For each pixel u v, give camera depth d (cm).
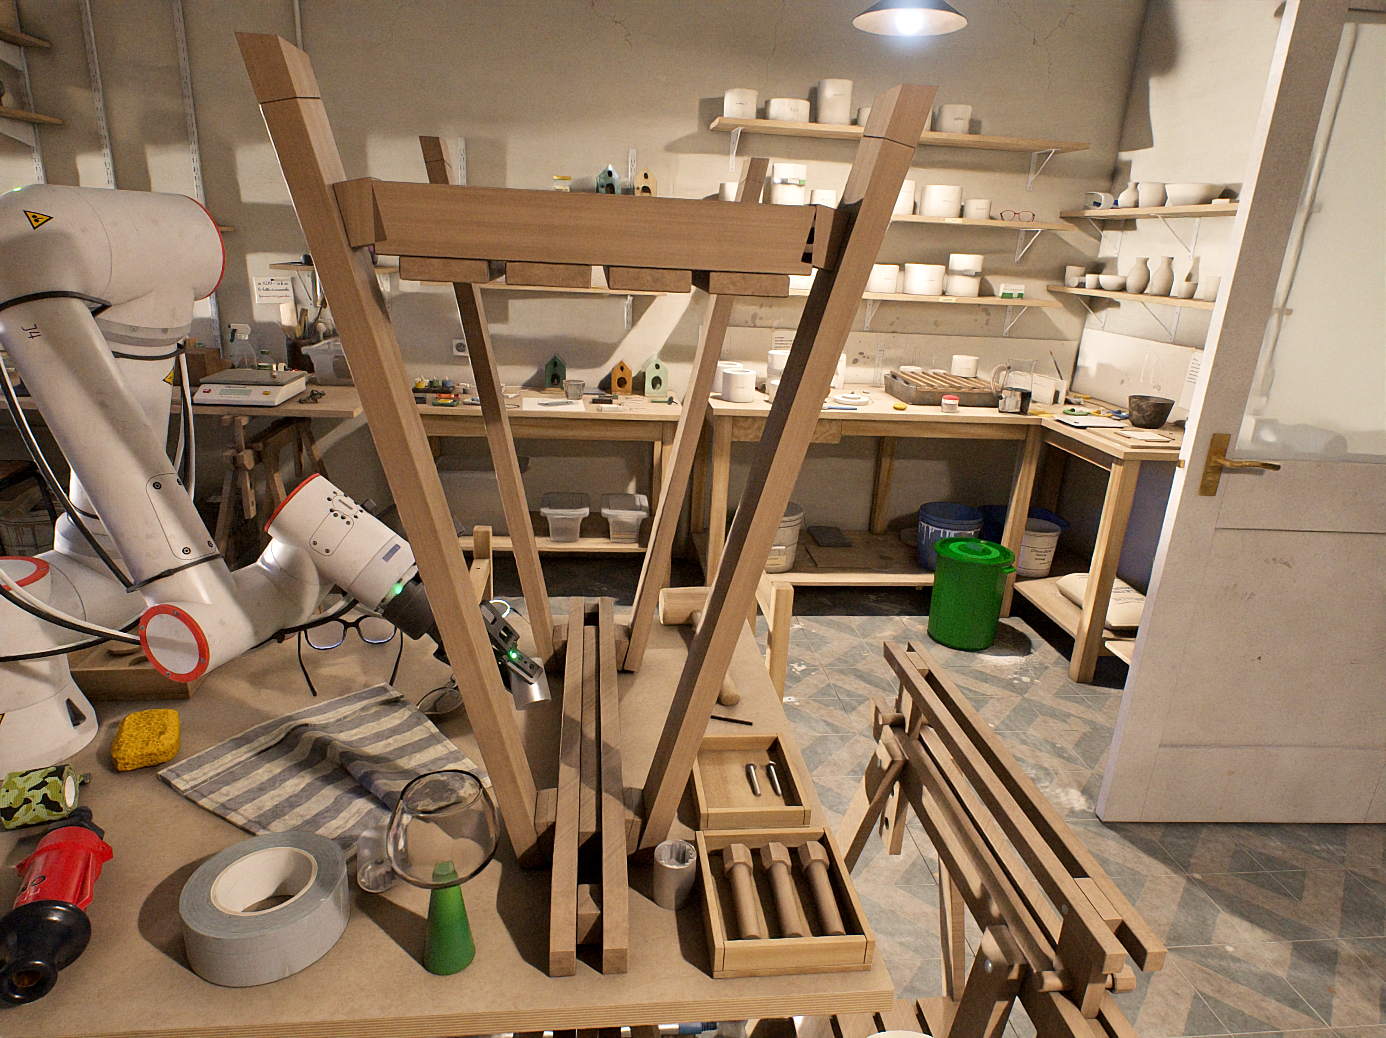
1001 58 350.7
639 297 365.3
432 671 120.4
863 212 59.4
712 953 72.9
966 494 411.0
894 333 381.1
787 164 335.4
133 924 75.1
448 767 98.4
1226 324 188.8
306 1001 68.6
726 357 376.2
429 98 332.8
